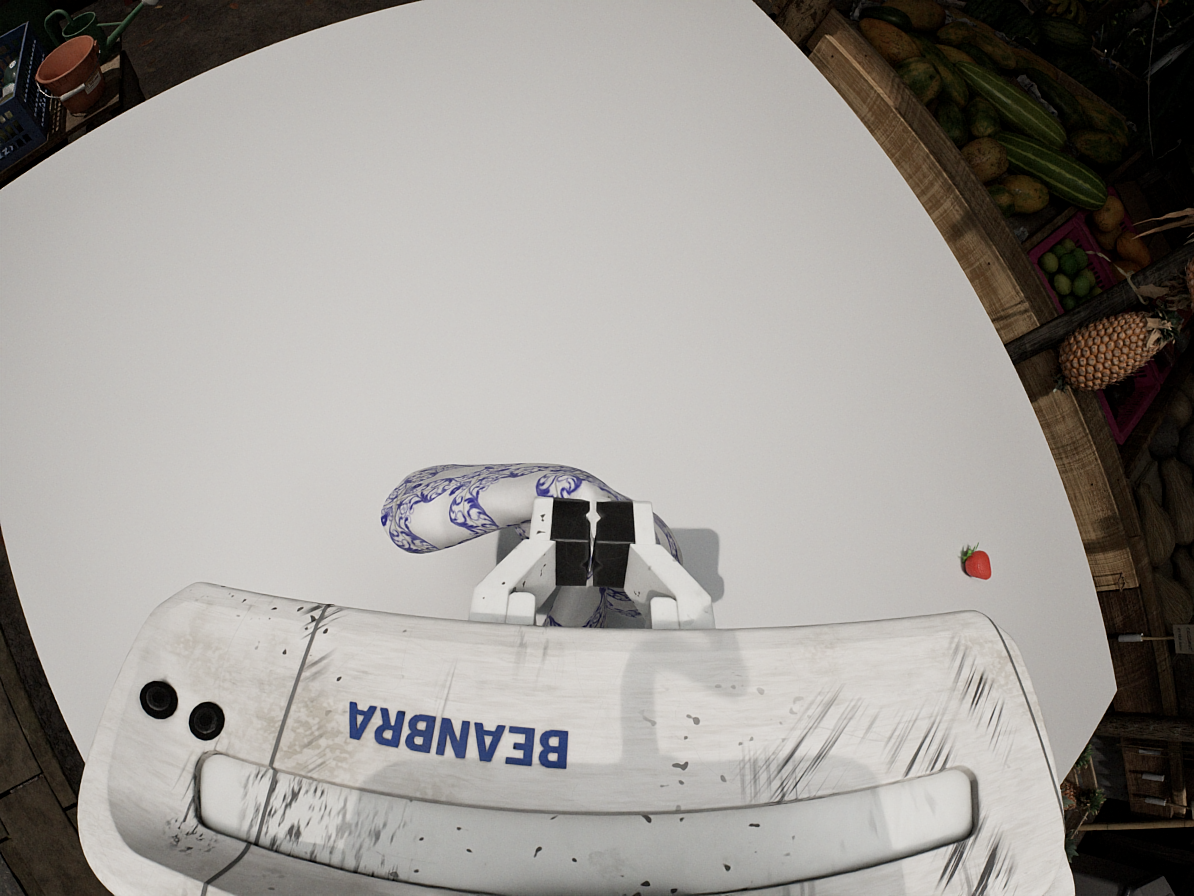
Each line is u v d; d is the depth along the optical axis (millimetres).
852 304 656
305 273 488
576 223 577
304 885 55
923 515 613
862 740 87
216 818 63
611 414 537
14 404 358
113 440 395
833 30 1051
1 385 354
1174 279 622
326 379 472
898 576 583
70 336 395
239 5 1477
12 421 354
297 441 453
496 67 608
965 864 64
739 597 528
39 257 393
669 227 608
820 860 70
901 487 612
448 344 511
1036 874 59
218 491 421
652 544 136
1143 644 939
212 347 446
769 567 543
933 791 79
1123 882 960
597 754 84
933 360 677
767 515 556
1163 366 989
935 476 632
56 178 413
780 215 659
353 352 485
